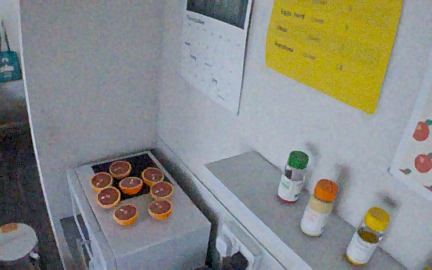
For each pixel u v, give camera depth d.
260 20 0.687
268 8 0.658
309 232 0.540
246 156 0.763
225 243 0.876
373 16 0.461
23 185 2.674
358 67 0.507
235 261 0.841
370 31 0.473
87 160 1.177
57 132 1.059
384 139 0.494
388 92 0.473
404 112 0.455
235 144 0.857
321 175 0.626
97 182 0.995
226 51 0.806
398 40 0.438
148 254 0.855
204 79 0.911
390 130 0.482
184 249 0.933
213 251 1.063
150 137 1.290
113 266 0.803
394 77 0.458
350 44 0.511
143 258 0.852
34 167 2.930
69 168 1.148
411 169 0.452
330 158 0.600
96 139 1.159
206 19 0.852
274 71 0.684
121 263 0.813
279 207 0.610
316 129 0.617
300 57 0.608
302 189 0.668
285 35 0.628
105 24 0.983
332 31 0.537
